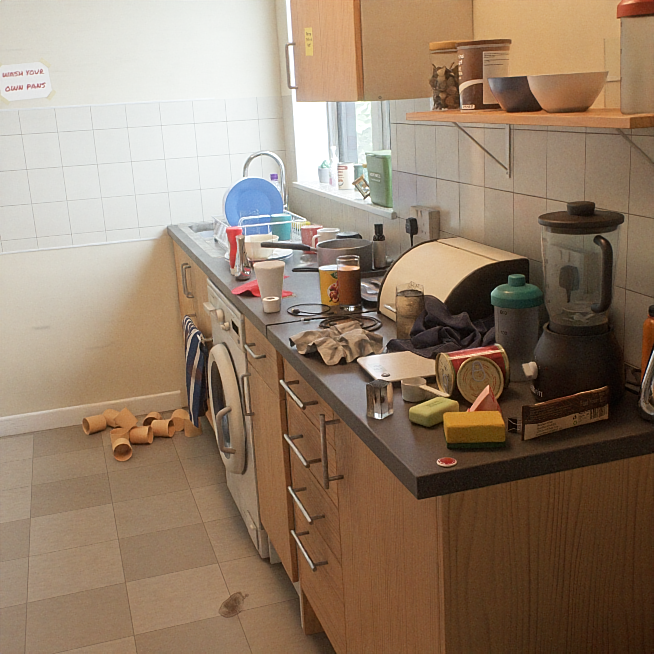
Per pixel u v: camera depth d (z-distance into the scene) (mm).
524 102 1754
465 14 2202
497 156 2184
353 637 1951
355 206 3225
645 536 1483
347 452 1804
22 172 3843
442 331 1880
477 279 1947
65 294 4022
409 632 1571
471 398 1593
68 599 2700
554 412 1431
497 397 1599
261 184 3471
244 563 2849
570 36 1819
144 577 2800
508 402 1600
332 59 2314
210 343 3361
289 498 2373
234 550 2934
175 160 4031
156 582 2767
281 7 3910
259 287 2421
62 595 2724
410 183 2745
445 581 1378
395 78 2185
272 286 2402
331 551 2044
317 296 2508
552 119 1534
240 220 3485
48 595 2728
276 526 2557
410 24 2165
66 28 3761
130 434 3861
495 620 1427
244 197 3471
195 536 3042
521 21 1994
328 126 4012
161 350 4222
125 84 3888
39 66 3763
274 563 2839
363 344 1913
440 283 2007
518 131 2070
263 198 3495
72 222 3957
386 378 1713
